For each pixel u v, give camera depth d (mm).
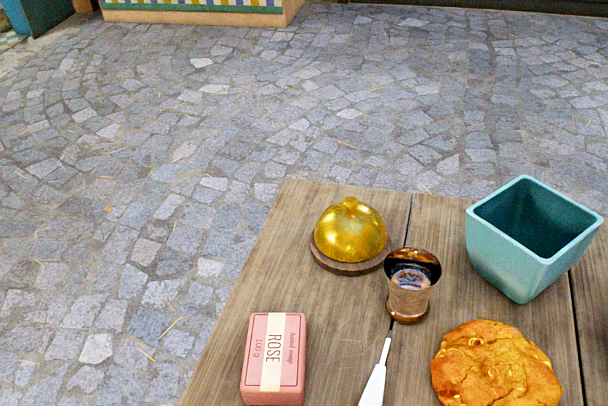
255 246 564
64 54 2981
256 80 2552
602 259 517
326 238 516
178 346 1382
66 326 1457
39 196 1935
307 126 2189
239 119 2268
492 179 1837
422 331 467
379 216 528
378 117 2205
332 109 2284
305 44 2836
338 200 615
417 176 1881
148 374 1325
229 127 2225
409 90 2369
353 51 2727
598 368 425
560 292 489
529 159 1913
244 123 2239
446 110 2211
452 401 401
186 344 1385
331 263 521
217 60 2754
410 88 2383
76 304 1518
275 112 2295
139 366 1342
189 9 3104
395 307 469
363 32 2910
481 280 507
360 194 621
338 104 2312
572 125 2065
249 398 412
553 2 2929
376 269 524
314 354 456
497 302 486
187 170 2003
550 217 481
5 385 1318
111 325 1450
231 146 2109
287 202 618
